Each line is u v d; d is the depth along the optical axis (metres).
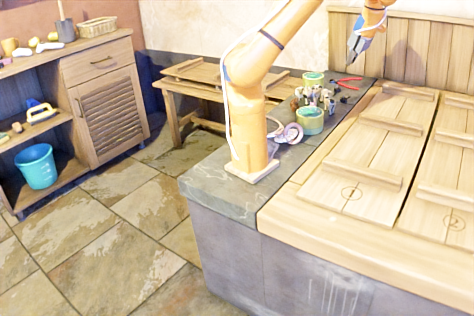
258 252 0.848
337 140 1.032
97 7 2.047
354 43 1.141
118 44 1.772
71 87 1.606
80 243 1.378
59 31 1.615
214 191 0.857
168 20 2.182
